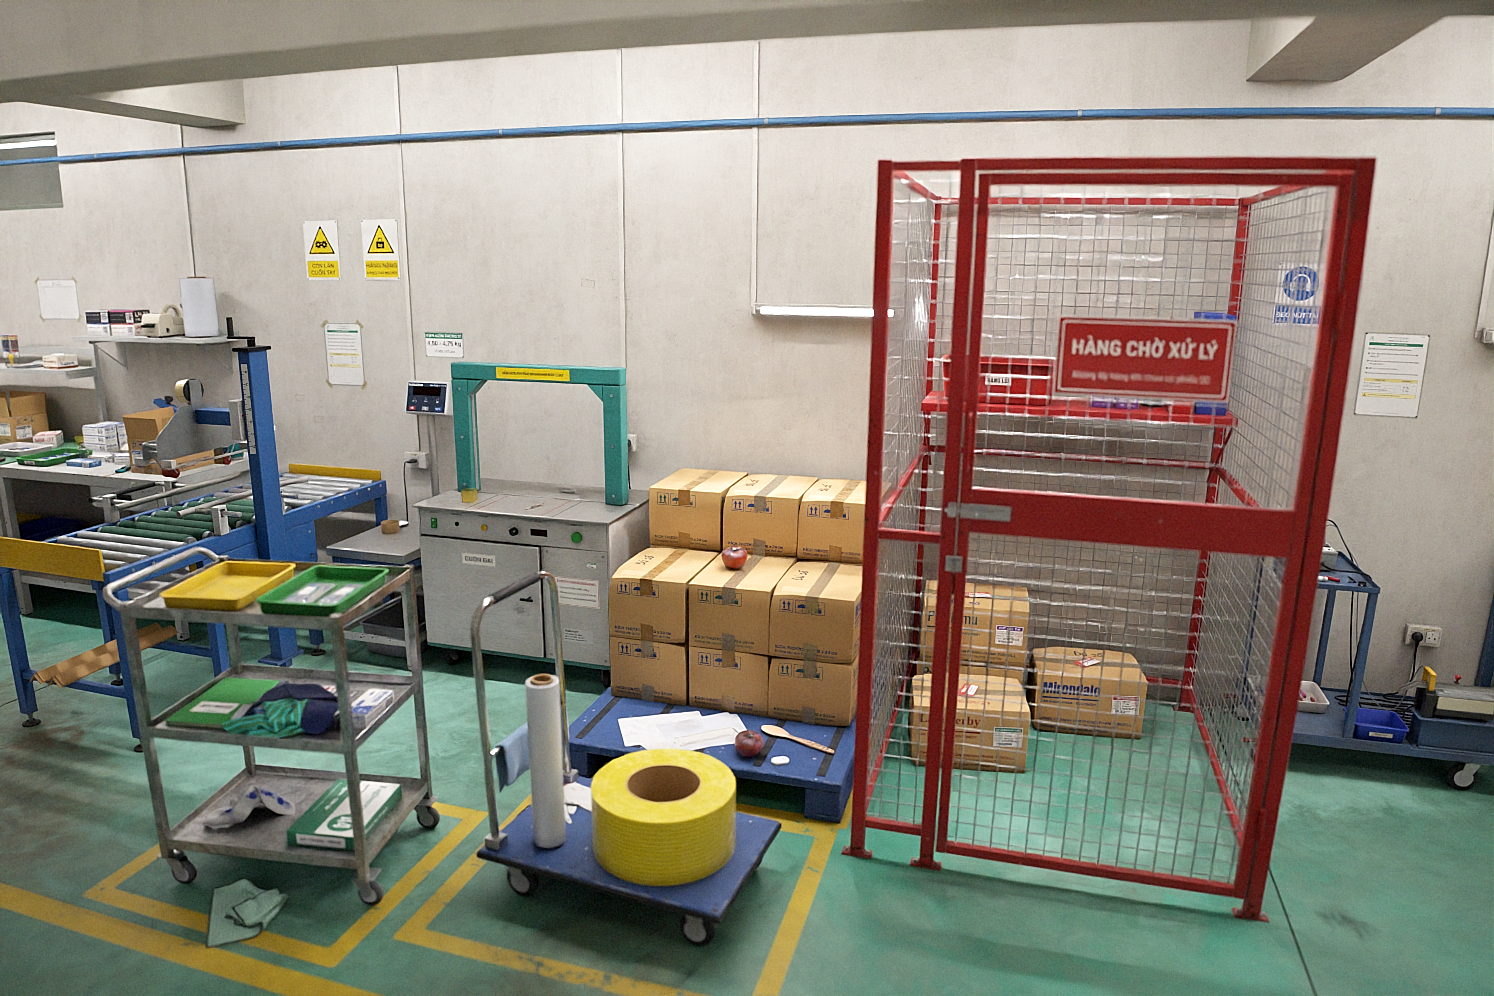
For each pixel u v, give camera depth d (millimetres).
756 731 3405
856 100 3793
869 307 3926
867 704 2798
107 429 4976
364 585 2662
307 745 2541
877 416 2602
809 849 2956
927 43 3670
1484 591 3527
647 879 2531
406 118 4365
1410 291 3385
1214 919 2617
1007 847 2788
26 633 4574
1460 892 2702
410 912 2638
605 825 2560
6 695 3903
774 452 4218
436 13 1960
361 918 2607
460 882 2775
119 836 2949
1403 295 3395
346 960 2443
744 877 2583
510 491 4303
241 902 2652
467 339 4527
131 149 4849
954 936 2563
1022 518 2553
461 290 4479
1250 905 2603
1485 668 3537
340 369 4768
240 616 2474
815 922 2621
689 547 3899
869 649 2758
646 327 4258
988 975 2416
